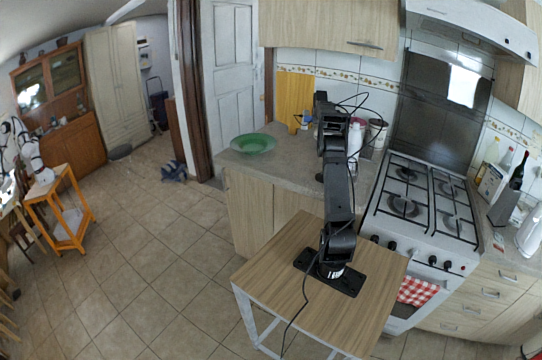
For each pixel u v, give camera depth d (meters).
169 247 1.621
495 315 0.612
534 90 0.340
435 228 0.639
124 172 2.508
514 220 0.600
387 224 0.714
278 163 0.972
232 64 1.985
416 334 1.011
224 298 1.310
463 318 0.748
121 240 1.624
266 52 1.210
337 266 0.498
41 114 1.682
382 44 0.651
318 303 0.482
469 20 0.332
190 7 1.345
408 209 0.747
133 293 1.245
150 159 2.761
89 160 2.396
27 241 1.276
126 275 1.355
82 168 2.320
